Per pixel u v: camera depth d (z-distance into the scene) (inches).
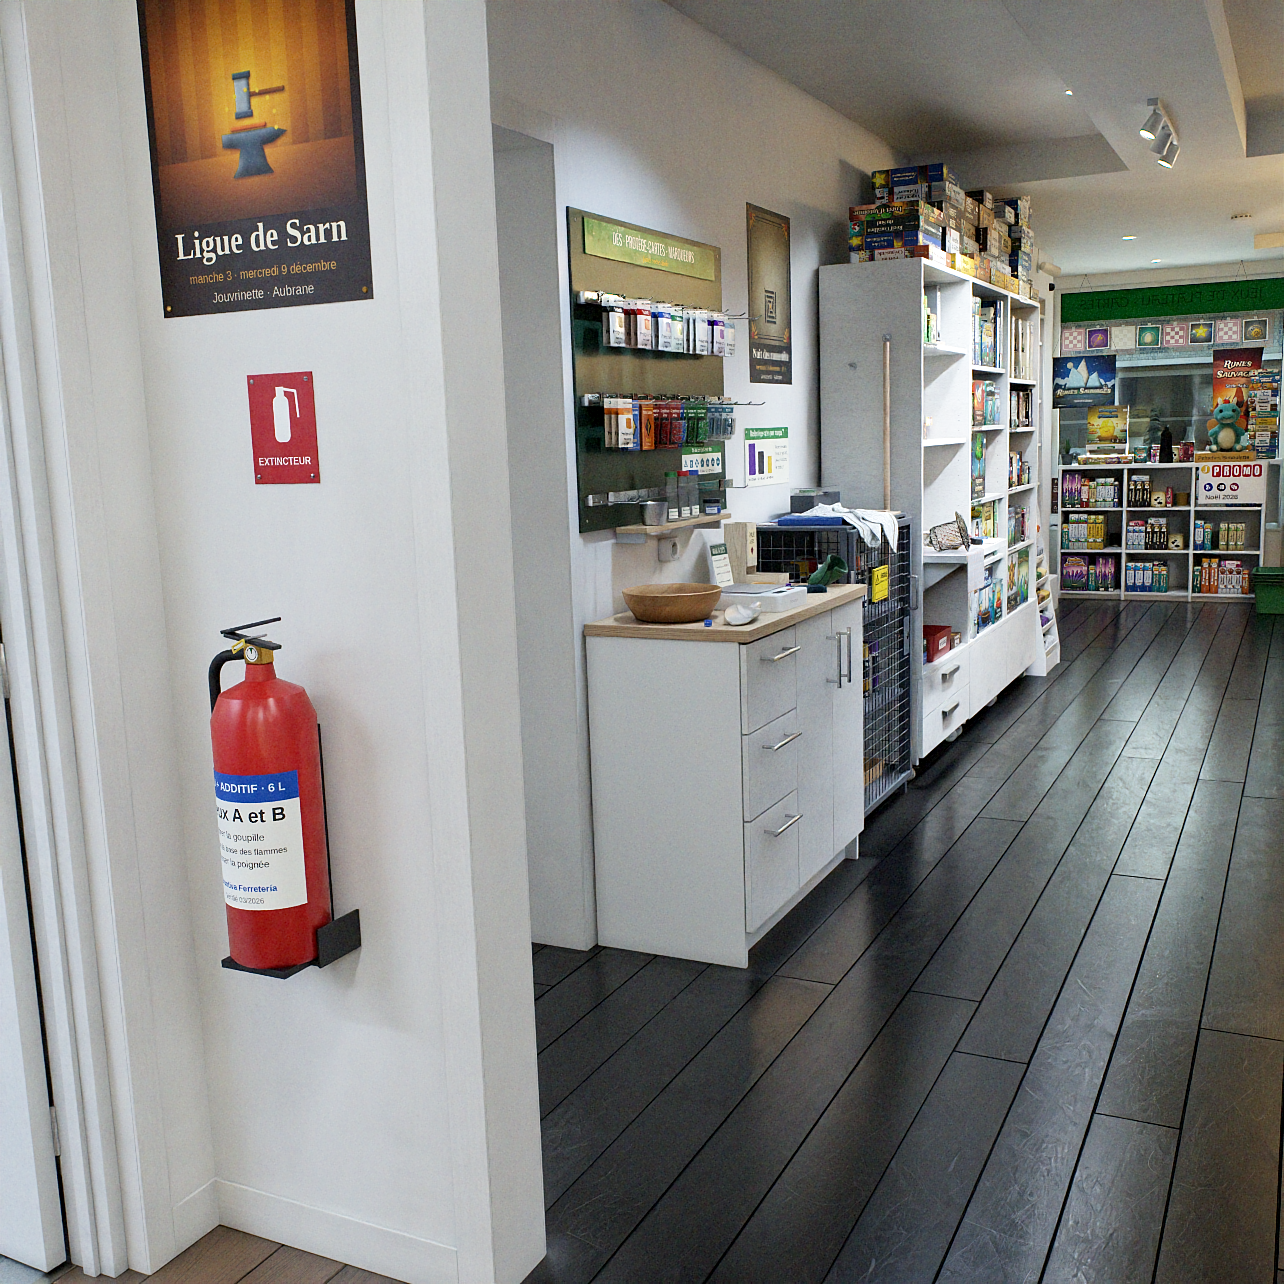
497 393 80.56
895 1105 108.66
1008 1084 111.50
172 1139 91.09
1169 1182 96.46
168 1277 89.27
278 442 81.75
